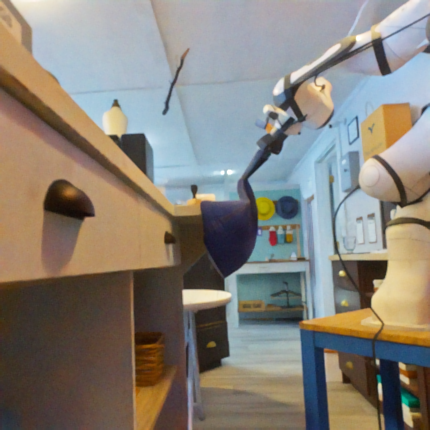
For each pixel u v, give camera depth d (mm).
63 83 2836
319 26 2260
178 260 1412
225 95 3156
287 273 5506
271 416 2190
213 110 3461
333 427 2018
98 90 2972
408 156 839
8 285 334
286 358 3435
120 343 754
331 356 2770
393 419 1091
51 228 380
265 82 2921
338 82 3002
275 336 4416
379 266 2215
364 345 802
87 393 751
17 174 321
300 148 4787
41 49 2382
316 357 901
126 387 746
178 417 1440
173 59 2562
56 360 761
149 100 3193
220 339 3212
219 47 2440
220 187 6799
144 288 1493
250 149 4742
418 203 910
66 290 772
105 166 577
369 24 2232
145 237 836
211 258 1219
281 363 3279
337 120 3695
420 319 791
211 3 2019
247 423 2110
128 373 748
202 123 3777
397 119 2194
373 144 2338
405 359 736
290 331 4678
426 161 829
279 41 2400
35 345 767
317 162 4563
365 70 922
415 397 1778
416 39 833
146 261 834
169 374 1336
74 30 2203
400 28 836
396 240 890
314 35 2350
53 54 2443
